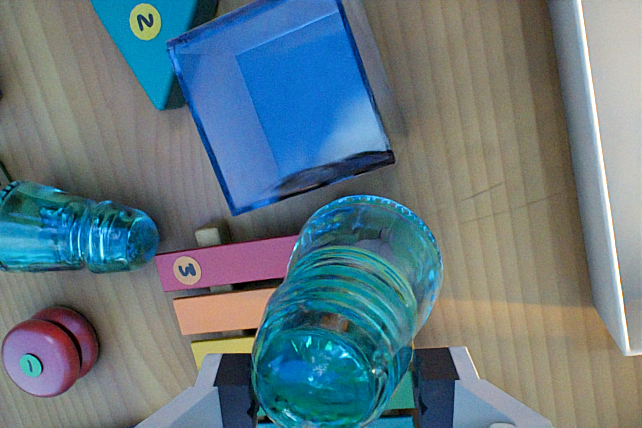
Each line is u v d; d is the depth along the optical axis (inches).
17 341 13.60
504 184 11.24
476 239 11.67
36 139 13.61
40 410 15.96
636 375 11.62
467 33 10.67
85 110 13.08
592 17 10.00
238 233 12.96
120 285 14.15
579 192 10.66
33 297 14.93
